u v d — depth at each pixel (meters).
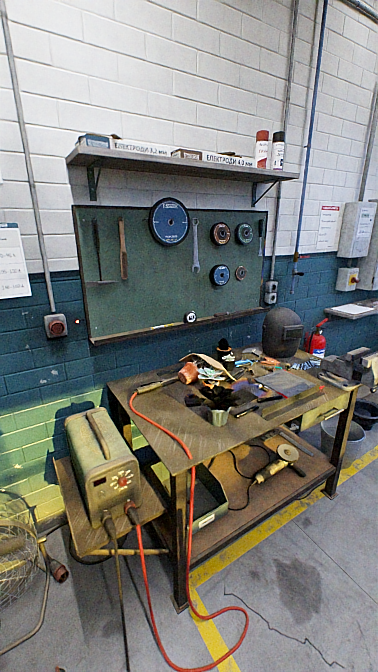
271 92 1.631
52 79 1.124
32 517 1.621
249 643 1.228
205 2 1.324
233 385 1.543
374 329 3.057
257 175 1.500
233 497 1.608
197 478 1.726
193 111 1.436
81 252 1.329
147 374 1.664
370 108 2.076
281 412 1.309
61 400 1.515
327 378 1.572
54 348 1.419
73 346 1.464
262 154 1.564
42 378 1.430
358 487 1.960
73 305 1.408
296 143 1.823
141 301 1.554
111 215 1.351
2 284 1.229
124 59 1.228
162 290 1.600
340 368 1.533
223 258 1.750
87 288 1.389
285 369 1.713
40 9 1.050
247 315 1.863
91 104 1.214
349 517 1.758
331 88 1.843
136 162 1.187
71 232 1.312
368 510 1.801
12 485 1.508
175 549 1.225
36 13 1.048
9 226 1.184
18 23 1.034
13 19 1.022
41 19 1.059
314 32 1.663
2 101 1.069
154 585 1.429
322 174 2.016
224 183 1.642
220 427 1.220
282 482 1.701
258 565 1.511
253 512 1.523
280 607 1.344
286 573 1.476
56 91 1.141
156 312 1.620
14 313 1.286
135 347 1.651
